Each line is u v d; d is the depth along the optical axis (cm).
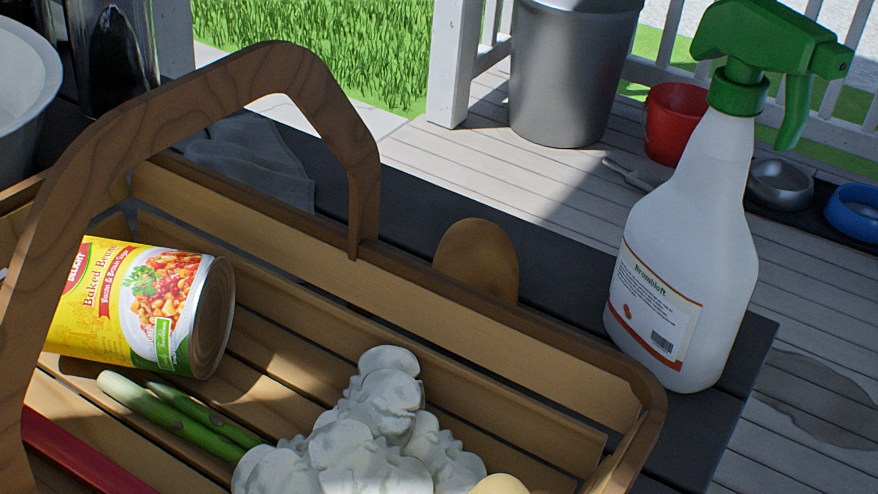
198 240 59.5
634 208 58.3
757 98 49.1
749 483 147.3
